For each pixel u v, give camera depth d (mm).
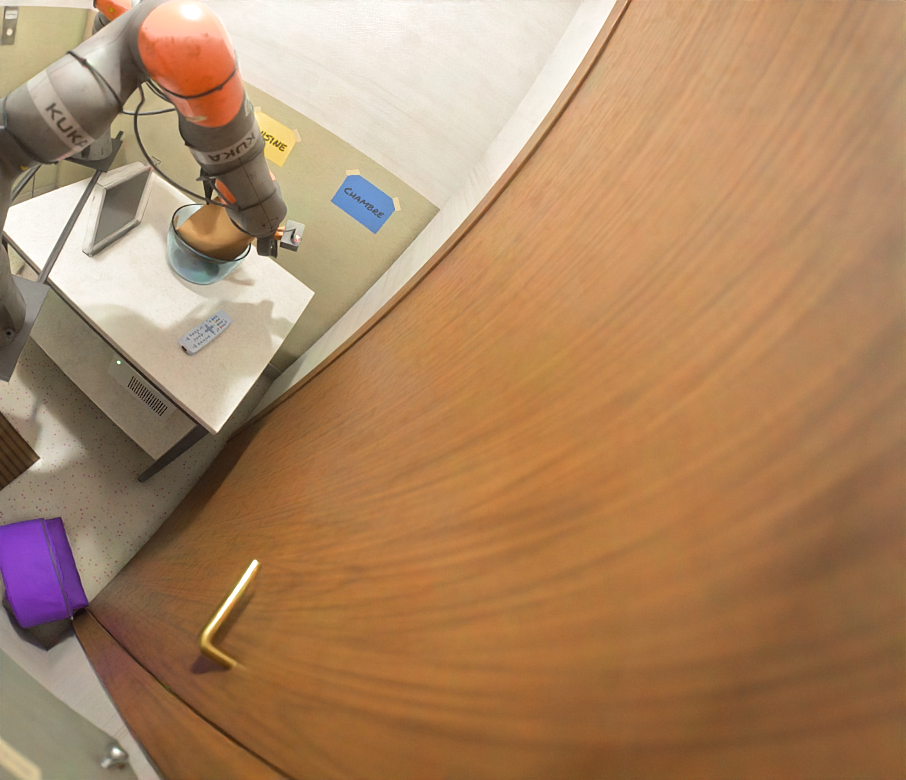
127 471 1313
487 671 82
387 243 1232
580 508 115
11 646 538
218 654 260
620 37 292
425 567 197
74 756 118
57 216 1153
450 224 860
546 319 270
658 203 164
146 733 198
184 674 285
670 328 115
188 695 241
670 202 149
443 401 368
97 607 800
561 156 397
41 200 1183
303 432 773
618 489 97
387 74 1003
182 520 1009
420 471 309
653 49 203
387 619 179
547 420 193
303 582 312
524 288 344
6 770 67
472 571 155
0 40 1372
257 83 1293
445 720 72
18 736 106
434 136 990
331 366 1002
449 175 1005
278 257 1553
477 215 640
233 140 590
